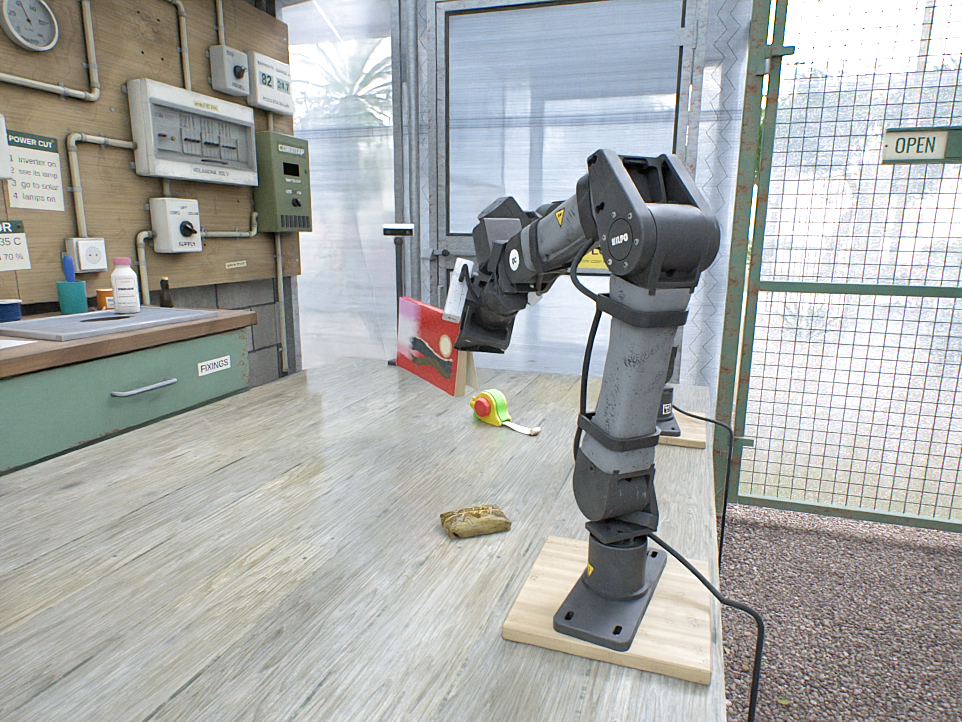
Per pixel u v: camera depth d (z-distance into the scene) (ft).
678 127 7.517
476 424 4.129
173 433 3.879
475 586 2.248
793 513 8.379
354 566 2.372
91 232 6.078
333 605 2.125
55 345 4.156
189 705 1.673
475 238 2.793
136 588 2.211
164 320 5.070
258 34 8.156
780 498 8.122
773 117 7.218
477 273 3.322
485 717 1.643
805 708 4.933
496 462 3.455
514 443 3.768
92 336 4.498
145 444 3.677
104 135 6.136
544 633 1.913
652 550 2.357
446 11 8.091
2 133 5.049
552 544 2.459
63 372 4.173
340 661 1.850
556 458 3.527
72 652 1.875
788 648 5.643
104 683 1.750
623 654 1.831
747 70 7.180
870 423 7.615
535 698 1.712
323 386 5.081
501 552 2.488
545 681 1.777
